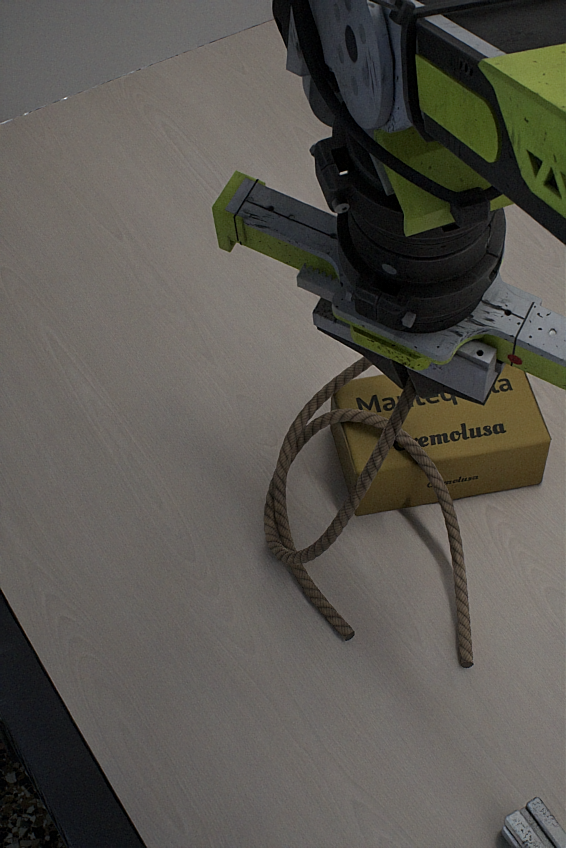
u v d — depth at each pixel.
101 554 0.778
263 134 0.991
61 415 0.838
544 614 0.752
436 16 0.389
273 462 0.815
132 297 0.895
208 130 0.994
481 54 0.355
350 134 0.461
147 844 0.675
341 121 0.459
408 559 0.774
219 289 0.899
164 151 0.980
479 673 0.731
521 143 0.333
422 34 0.384
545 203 0.333
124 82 1.029
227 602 0.759
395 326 0.546
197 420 0.835
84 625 0.751
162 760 0.703
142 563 0.774
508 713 0.717
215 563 0.774
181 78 1.030
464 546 0.779
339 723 0.714
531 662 0.734
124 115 1.005
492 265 0.541
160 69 1.037
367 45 0.429
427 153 0.471
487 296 0.578
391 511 0.794
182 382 0.852
